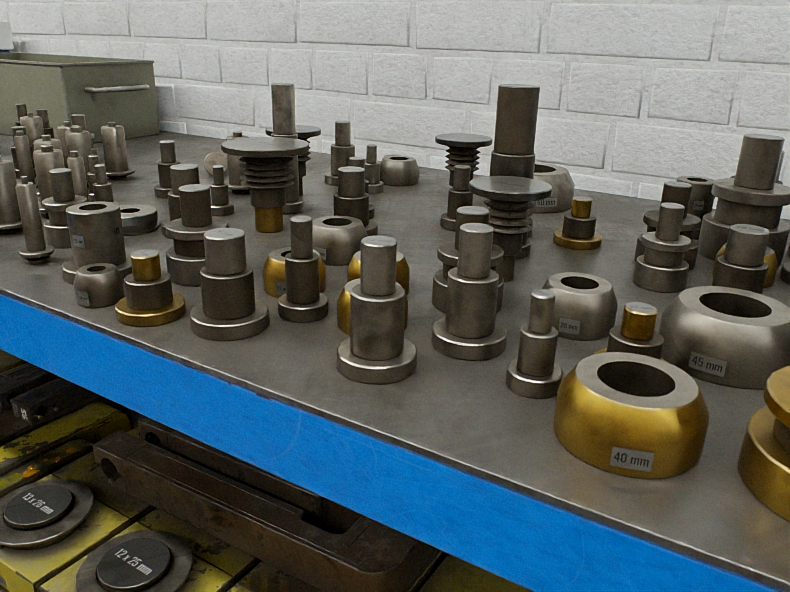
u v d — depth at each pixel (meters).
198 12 1.255
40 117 0.998
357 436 0.379
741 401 0.408
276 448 0.420
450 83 1.031
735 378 0.421
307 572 0.687
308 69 1.161
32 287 0.551
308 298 0.500
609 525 0.310
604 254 0.676
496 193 0.543
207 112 1.320
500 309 0.532
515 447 0.356
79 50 1.474
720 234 0.655
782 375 0.334
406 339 0.449
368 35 1.079
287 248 0.568
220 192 0.768
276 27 1.170
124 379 0.490
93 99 1.198
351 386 0.413
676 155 0.890
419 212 0.813
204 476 0.774
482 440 0.362
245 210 0.800
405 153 1.110
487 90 1.003
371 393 0.405
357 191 0.689
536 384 0.400
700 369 0.429
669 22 0.847
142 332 0.476
